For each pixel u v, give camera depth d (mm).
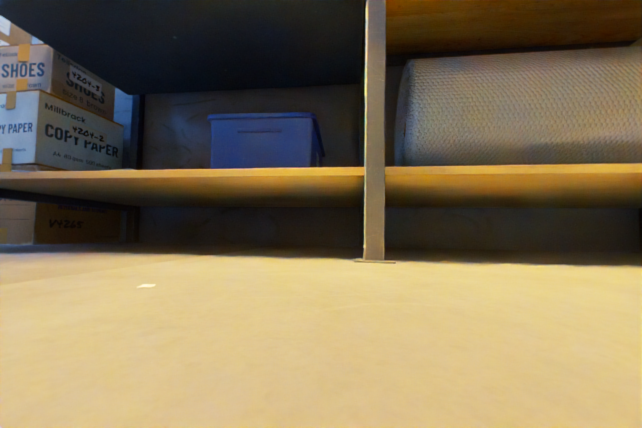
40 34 917
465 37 1141
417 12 1017
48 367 111
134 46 969
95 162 1246
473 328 167
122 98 1458
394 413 86
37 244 1025
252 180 663
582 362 123
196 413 85
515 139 684
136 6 797
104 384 100
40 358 119
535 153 697
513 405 91
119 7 801
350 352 130
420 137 706
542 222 1189
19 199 900
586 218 1169
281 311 197
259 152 756
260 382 103
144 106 1423
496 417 85
